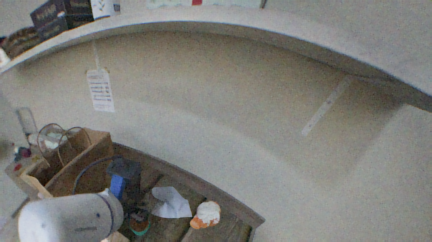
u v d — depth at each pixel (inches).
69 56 13.60
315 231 14.69
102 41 10.46
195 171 24.02
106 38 9.99
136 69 12.95
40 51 8.19
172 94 14.33
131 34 8.89
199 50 8.12
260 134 12.09
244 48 6.17
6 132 41.13
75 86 19.26
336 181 8.75
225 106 12.08
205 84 11.09
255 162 15.41
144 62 11.67
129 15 4.28
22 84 23.13
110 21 4.83
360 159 5.89
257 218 21.60
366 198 7.03
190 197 25.89
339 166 7.69
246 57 6.68
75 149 17.36
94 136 16.48
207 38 6.85
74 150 17.33
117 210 11.51
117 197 12.85
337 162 7.64
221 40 6.50
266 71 6.69
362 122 4.40
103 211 9.69
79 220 7.54
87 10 6.13
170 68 11.21
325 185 10.02
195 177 24.30
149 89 15.10
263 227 22.78
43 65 16.35
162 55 10.11
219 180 22.21
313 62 4.22
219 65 8.53
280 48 4.81
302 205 14.15
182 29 6.31
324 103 5.51
